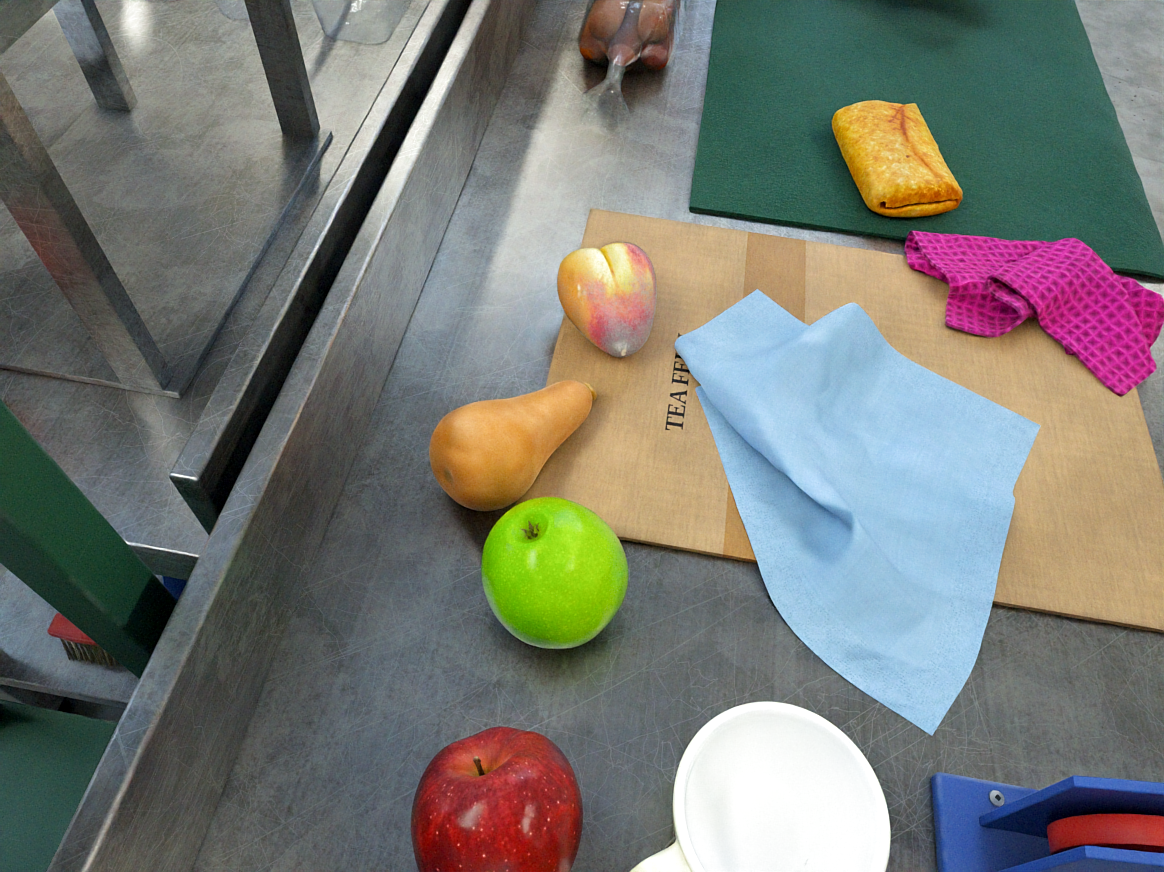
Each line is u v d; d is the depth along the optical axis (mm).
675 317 613
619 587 433
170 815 364
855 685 462
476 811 342
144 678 348
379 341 543
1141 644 485
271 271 629
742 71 812
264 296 613
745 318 614
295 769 424
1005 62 845
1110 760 445
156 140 705
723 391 550
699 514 516
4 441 303
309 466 459
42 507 329
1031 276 612
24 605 1053
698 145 739
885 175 675
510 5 756
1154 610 492
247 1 622
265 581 425
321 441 470
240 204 662
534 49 824
